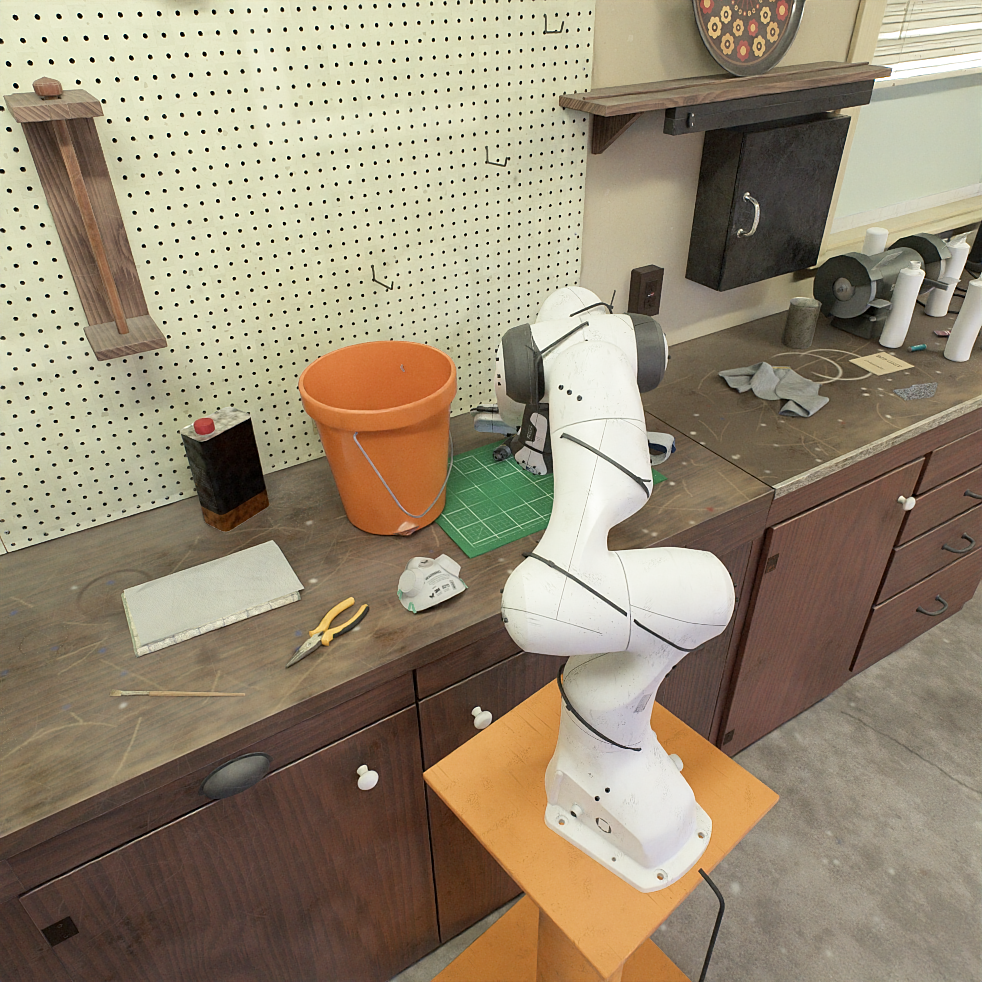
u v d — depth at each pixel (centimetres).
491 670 128.9
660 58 160.6
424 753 130.1
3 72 104.4
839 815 192.6
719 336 208.6
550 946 121.0
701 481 151.7
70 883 101.9
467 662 124.4
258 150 125.3
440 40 132.4
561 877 94.6
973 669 231.1
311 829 123.5
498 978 161.8
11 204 111.6
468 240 153.7
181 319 131.9
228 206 126.9
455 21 132.2
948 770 203.1
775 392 180.8
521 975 162.2
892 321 197.7
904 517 191.1
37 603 124.9
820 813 193.1
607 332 95.6
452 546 135.7
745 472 154.8
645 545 135.4
